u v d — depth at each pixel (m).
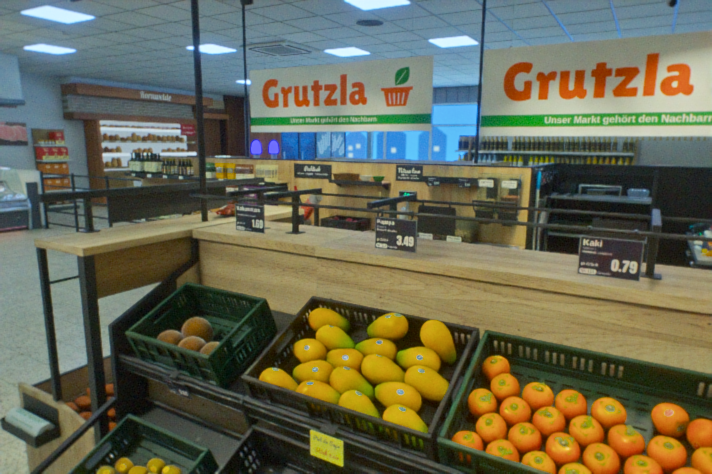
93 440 1.854
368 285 1.688
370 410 1.328
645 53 3.579
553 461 1.134
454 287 1.531
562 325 1.385
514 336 1.399
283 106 5.269
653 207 4.376
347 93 4.857
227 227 2.132
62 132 11.973
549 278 1.372
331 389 1.418
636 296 1.270
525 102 4.042
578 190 5.020
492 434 1.197
